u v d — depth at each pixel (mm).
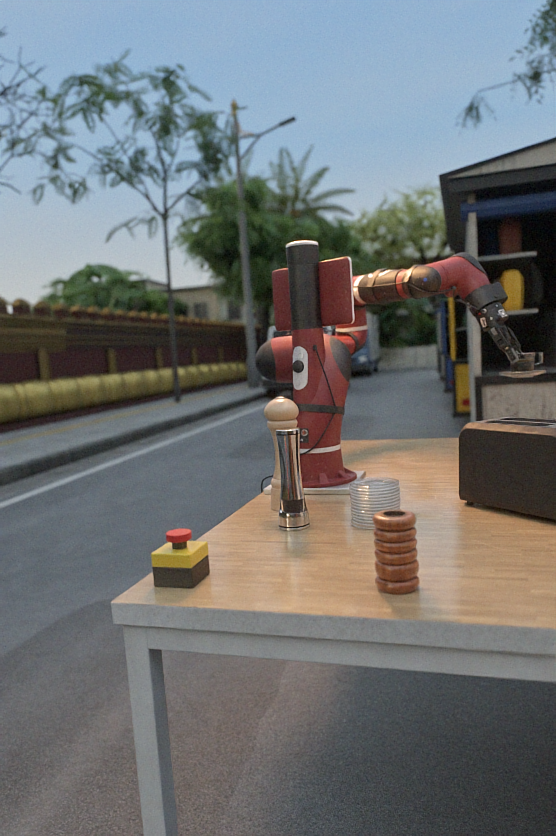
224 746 1903
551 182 3388
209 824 1588
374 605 858
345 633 833
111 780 1783
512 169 3640
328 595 904
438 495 1453
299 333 1586
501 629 773
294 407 1398
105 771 1824
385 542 890
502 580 915
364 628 825
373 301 1910
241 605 890
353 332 2045
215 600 915
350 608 854
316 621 843
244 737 1941
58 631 2821
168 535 988
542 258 5898
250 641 887
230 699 2162
